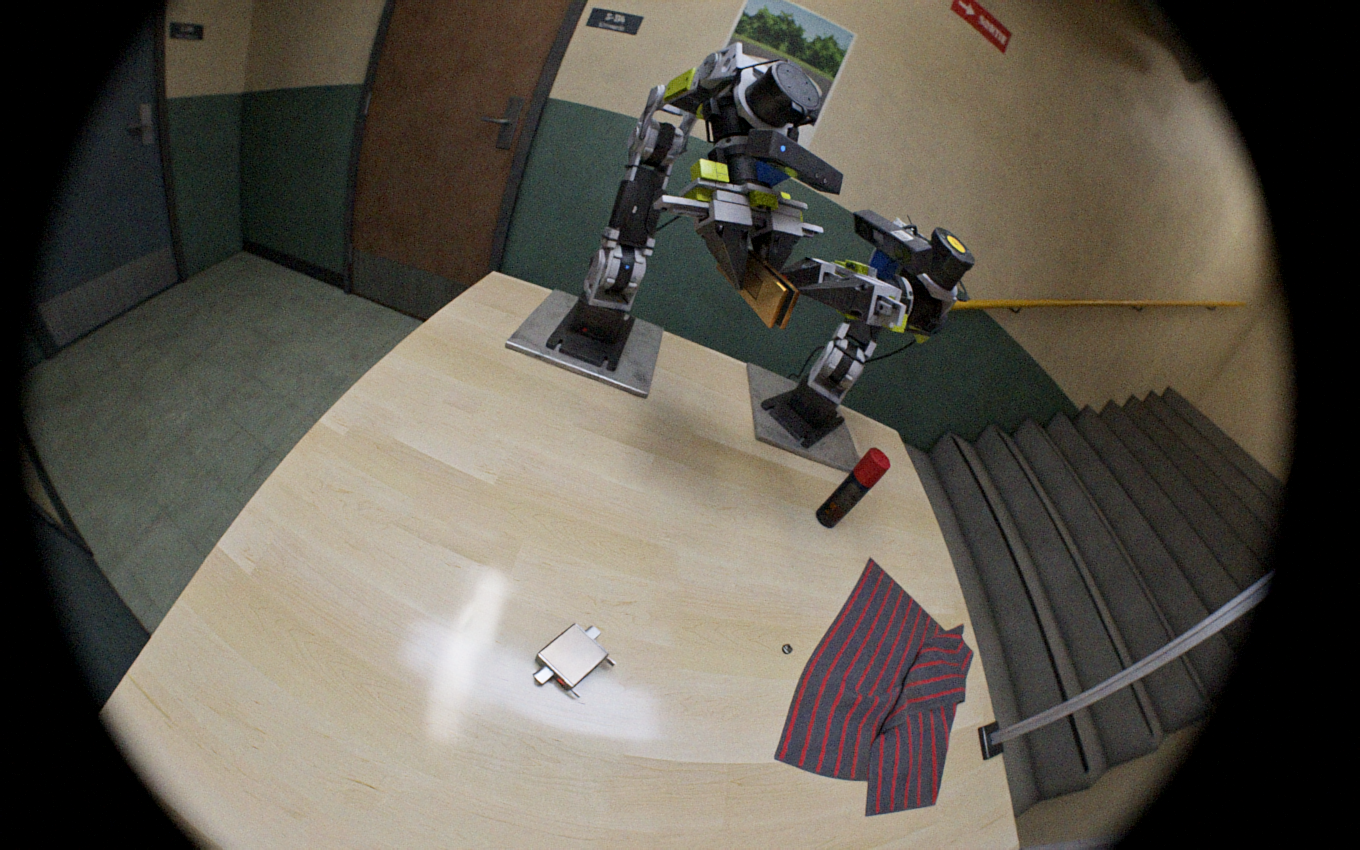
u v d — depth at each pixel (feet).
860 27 2.640
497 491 1.429
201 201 3.283
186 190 2.811
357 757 0.496
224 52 2.011
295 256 5.136
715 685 1.093
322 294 5.168
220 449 2.450
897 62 2.792
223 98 2.585
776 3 2.681
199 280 3.796
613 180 4.291
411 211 4.606
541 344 2.200
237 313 3.861
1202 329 2.669
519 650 0.993
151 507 1.477
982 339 4.589
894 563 1.835
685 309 5.147
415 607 0.949
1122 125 1.851
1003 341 4.511
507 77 3.496
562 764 0.738
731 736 0.941
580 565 1.323
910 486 2.536
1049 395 4.788
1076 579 2.572
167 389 2.309
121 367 1.874
